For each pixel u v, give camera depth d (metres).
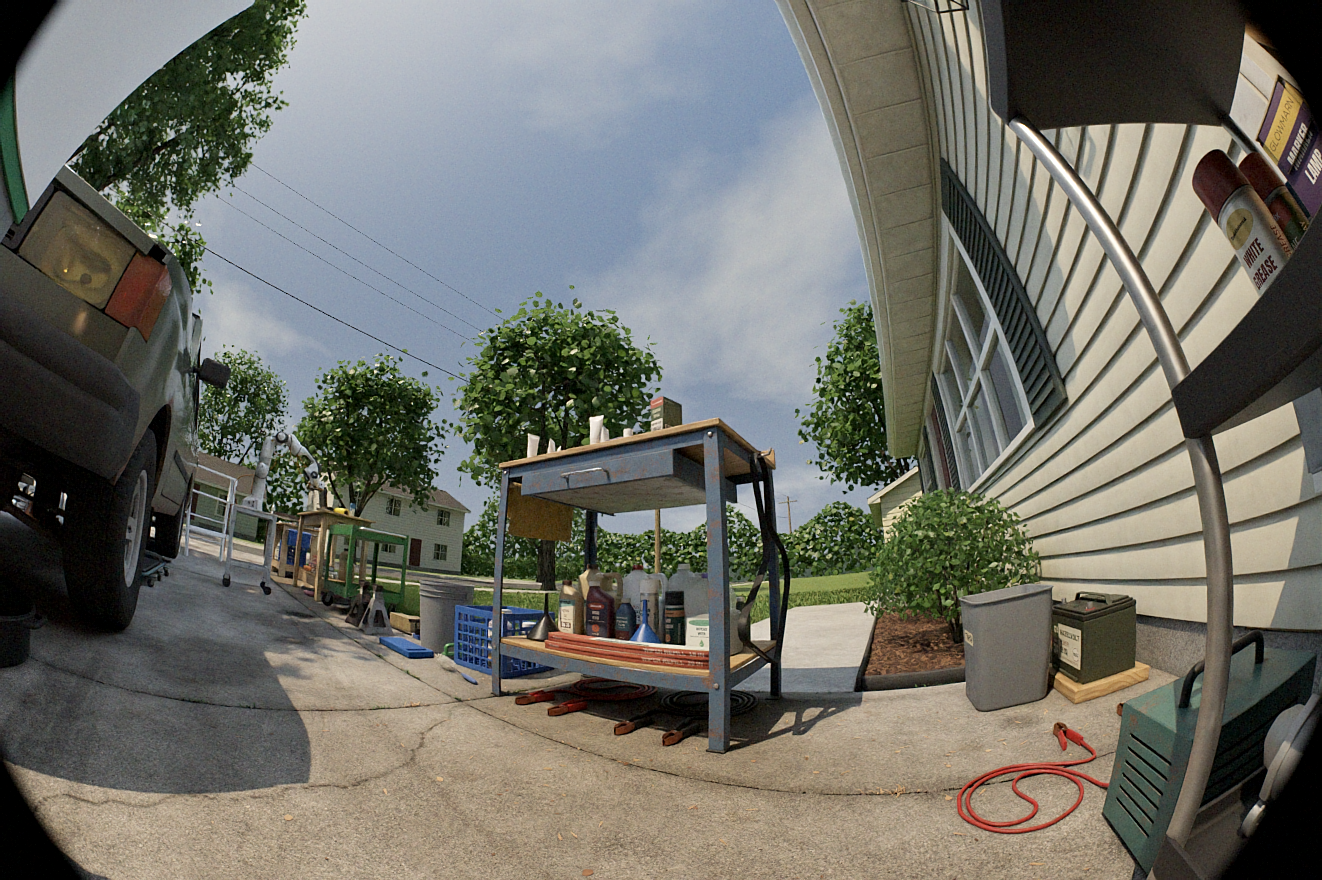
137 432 0.516
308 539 3.906
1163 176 0.256
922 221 2.085
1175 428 0.412
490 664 1.540
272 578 3.089
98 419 0.313
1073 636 0.600
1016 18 0.139
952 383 3.290
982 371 2.069
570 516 1.809
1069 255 0.744
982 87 0.782
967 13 0.580
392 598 2.472
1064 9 0.101
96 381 0.305
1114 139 0.353
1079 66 0.144
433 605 1.770
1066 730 0.385
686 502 1.511
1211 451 0.099
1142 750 0.128
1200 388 0.102
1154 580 0.471
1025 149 0.741
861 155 1.726
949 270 2.118
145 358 0.482
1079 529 0.949
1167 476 0.447
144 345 0.463
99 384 0.314
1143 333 0.491
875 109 1.456
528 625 1.704
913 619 2.351
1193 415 0.112
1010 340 1.377
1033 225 0.900
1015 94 0.211
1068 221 0.688
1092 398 0.802
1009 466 1.728
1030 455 1.409
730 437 1.170
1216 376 0.084
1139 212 0.376
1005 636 0.706
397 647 1.547
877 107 1.443
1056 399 1.038
